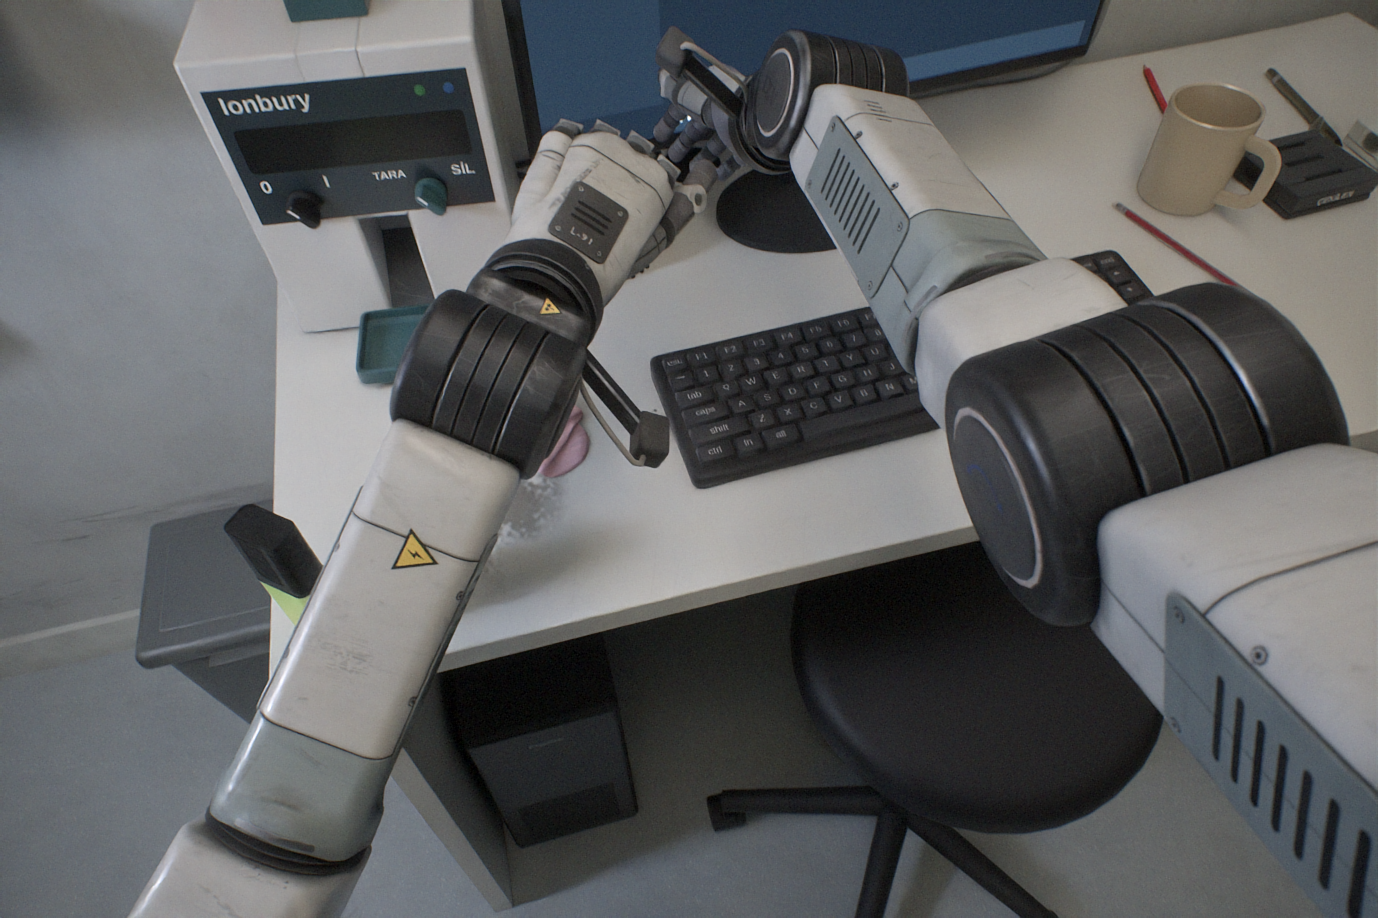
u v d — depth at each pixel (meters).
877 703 0.779
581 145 0.504
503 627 0.629
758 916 1.194
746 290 0.840
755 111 0.557
